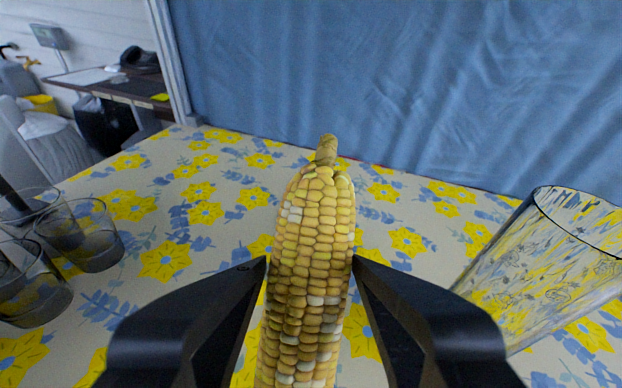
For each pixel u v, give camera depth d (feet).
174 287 1.247
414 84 1.901
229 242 1.500
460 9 1.583
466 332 0.210
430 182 2.256
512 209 2.061
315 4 1.796
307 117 2.346
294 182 0.454
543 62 1.618
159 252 1.396
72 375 0.940
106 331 1.065
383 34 1.784
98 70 4.766
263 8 1.909
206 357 0.301
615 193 1.943
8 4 6.197
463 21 1.612
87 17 5.801
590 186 1.987
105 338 1.045
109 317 1.109
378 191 2.065
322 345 0.379
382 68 1.908
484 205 2.064
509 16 1.537
